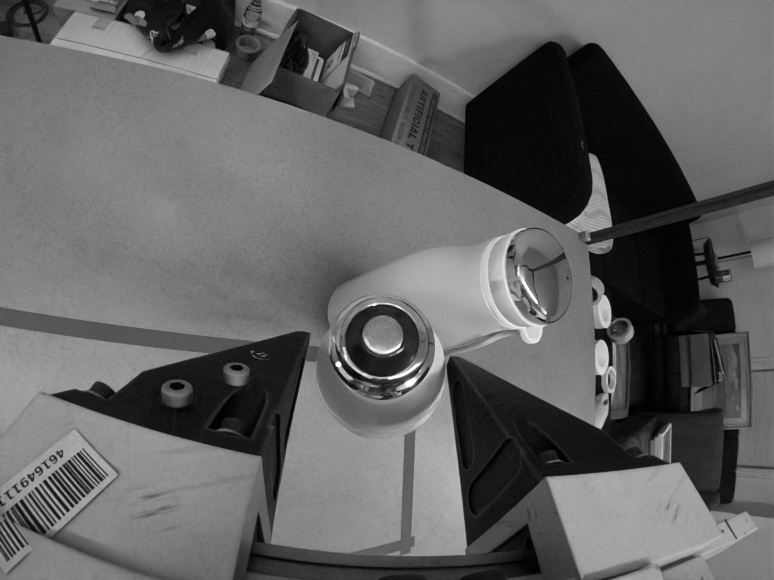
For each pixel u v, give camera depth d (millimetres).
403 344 72
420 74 1330
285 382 72
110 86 225
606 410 1028
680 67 1054
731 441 1886
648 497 51
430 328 81
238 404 61
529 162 1006
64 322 192
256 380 69
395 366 73
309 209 332
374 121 1311
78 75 206
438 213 431
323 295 327
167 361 237
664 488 53
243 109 303
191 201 266
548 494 51
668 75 1118
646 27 920
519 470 61
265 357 82
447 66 1299
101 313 211
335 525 290
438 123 1529
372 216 374
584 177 858
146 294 235
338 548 286
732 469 1823
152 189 246
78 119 207
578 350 585
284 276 308
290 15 1002
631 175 1507
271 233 306
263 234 302
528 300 154
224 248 279
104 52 665
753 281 2078
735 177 1737
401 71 1315
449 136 1556
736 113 1198
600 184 1235
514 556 52
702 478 1507
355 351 73
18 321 169
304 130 341
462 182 468
